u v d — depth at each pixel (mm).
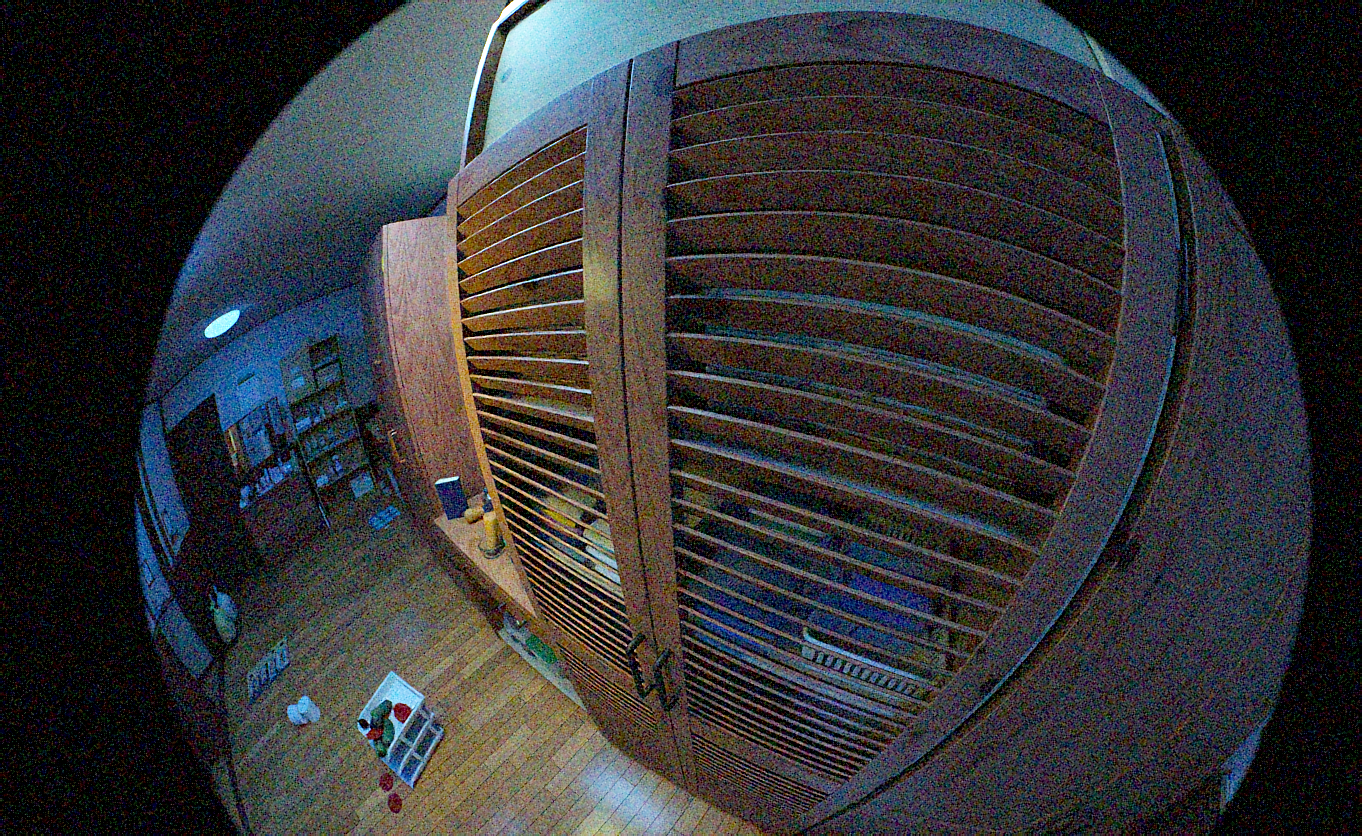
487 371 541
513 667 1566
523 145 234
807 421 341
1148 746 154
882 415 224
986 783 334
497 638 1703
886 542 265
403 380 1032
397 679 1102
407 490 1712
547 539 726
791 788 606
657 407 317
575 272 289
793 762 529
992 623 245
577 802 1048
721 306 247
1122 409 127
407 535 2358
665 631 497
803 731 479
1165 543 126
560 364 359
